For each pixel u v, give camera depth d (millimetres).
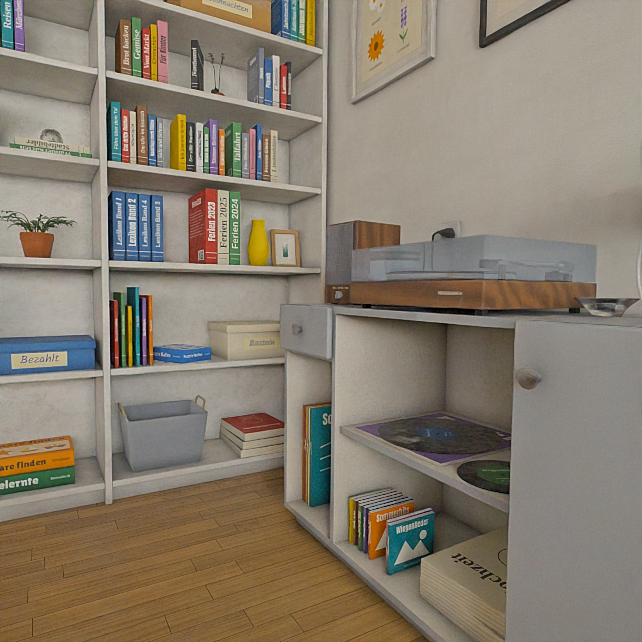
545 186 1210
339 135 2027
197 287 2154
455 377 1461
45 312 1864
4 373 1566
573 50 1140
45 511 1643
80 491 1670
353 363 1317
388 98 1741
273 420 2188
